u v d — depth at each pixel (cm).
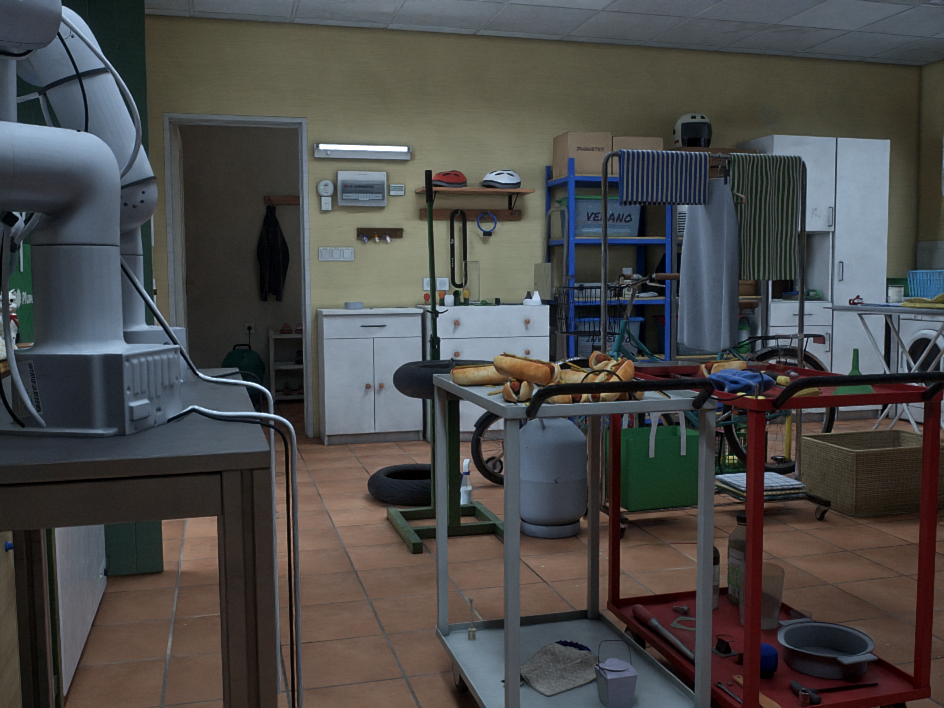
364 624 278.4
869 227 651.8
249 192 785.4
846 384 178.3
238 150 780.3
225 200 780.6
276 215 792.9
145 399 86.4
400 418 585.0
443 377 233.5
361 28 593.9
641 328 658.6
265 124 595.1
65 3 303.6
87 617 259.2
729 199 367.6
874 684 205.2
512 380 194.5
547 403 193.2
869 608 287.9
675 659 217.3
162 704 226.4
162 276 573.3
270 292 788.6
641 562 336.9
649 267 661.0
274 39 580.1
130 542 323.0
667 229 611.1
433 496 399.6
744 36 620.1
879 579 315.3
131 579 321.0
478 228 625.1
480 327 580.9
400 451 556.0
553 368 191.9
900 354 657.7
